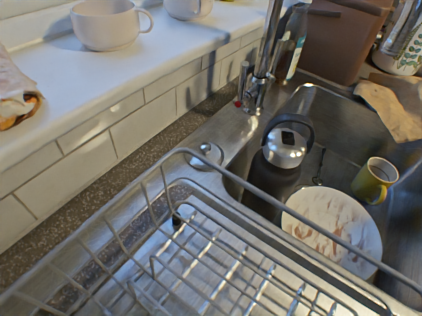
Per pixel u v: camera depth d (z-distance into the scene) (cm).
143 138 43.9
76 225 32.5
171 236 33.2
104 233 32.0
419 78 55.9
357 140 65.3
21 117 24.2
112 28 33.1
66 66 32.6
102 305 26.6
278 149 36.8
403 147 58.7
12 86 22.7
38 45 36.6
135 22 35.6
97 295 27.3
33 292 26.0
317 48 63.7
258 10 57.5
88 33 32.9
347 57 60.7
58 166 30.9
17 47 34.8
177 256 31.6
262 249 30.8
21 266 27.9
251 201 46.4
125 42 35.8
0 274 27.0
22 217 29.5
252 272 31.0
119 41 34.9
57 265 28.4
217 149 43.6
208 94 55.8
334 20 57.2
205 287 29.3
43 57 34.0
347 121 64.2
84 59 34.3
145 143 44.3
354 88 65.9
